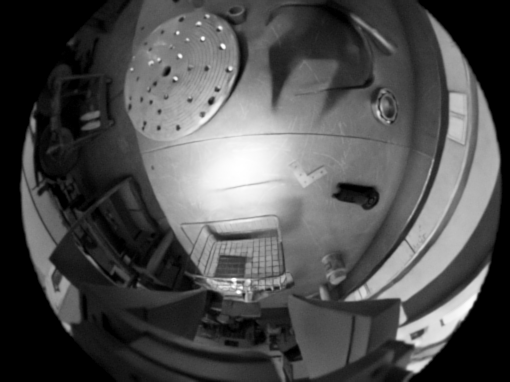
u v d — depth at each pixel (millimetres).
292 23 121
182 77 143
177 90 153
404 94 152
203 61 134
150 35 83
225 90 160
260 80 185
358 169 258
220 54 130
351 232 359
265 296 525
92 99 512
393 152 230
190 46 117
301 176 266
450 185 91
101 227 2089
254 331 5035
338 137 228
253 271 465
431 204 152
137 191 1293
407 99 156
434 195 143
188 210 321
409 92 145
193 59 130
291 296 77
